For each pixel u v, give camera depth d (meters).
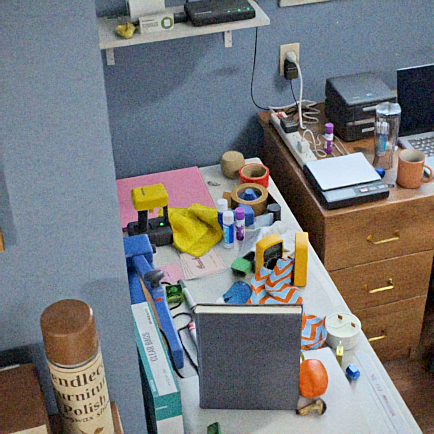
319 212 2.464
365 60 2.970
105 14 2.608
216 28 2.519
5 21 0.824
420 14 2.922
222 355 1.703
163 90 2.819
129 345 1.124
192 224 2.387
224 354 1.701
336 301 2.151
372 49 2.951
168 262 2.300
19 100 0.877
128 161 2.942
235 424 1.769
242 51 2.816
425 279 2.728
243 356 1.702
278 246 2.157
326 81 2.797
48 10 0.829
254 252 2.323
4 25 0.826
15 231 0.969
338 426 1.757
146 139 2.911
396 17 2.902
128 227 2.367
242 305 1.653
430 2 2.905
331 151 2.697
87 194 0.967
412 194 2.504
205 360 1.714
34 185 0.941
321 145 2.741
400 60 3.011
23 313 1.042
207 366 1.724
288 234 2.351
